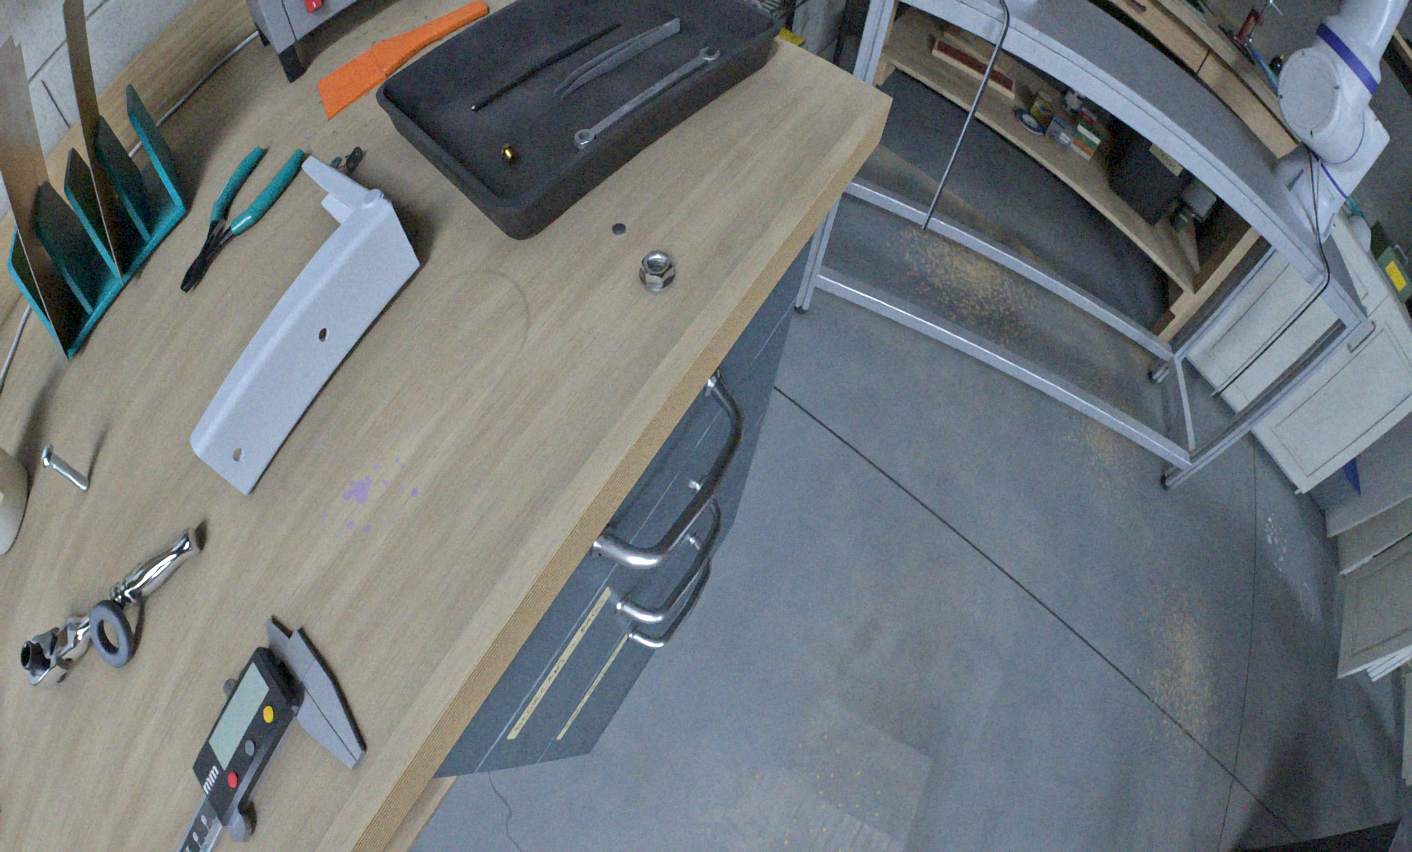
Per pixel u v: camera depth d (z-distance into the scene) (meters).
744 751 0.944
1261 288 1.087
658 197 0.281
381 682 0.171
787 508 1.156
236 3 0.358
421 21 0.372
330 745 0.155
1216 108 0.725
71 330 0.212
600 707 0.672
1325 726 0.888
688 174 0.290
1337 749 0.842
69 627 0.132
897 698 0.997
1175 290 1.334
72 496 0.175
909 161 1.715
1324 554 1.173
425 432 0.214
